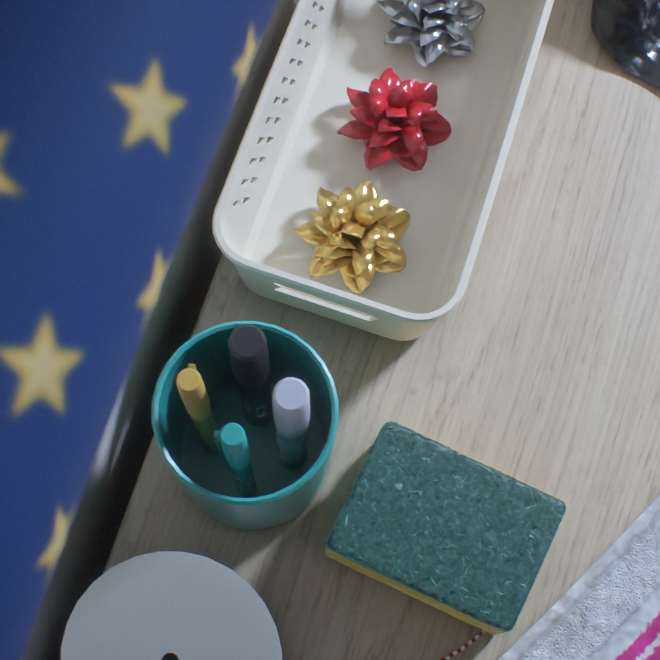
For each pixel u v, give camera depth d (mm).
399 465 596
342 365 654
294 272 664
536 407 650
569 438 645
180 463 619
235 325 551
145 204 150
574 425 647
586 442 645
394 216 659
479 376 654
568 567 625
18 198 138
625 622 615
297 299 633
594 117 700
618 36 698
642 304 667
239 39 162
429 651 612
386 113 662
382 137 666
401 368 654
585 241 677
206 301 663
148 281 154
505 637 614
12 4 144
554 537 587
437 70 702
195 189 162
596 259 674
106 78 145
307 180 680
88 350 145
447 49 699
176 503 631
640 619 615
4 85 140
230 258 592
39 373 139
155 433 536
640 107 702
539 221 680
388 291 662
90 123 143
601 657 610
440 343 659
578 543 629
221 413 639
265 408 604
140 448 717
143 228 150
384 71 683
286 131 677
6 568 137
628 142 696
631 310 666
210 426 567
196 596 517
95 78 144
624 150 694
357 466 639
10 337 136
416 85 677
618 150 694
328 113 692
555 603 619
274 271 590
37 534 142
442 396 650
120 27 146
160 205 153
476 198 644
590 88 705
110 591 517
